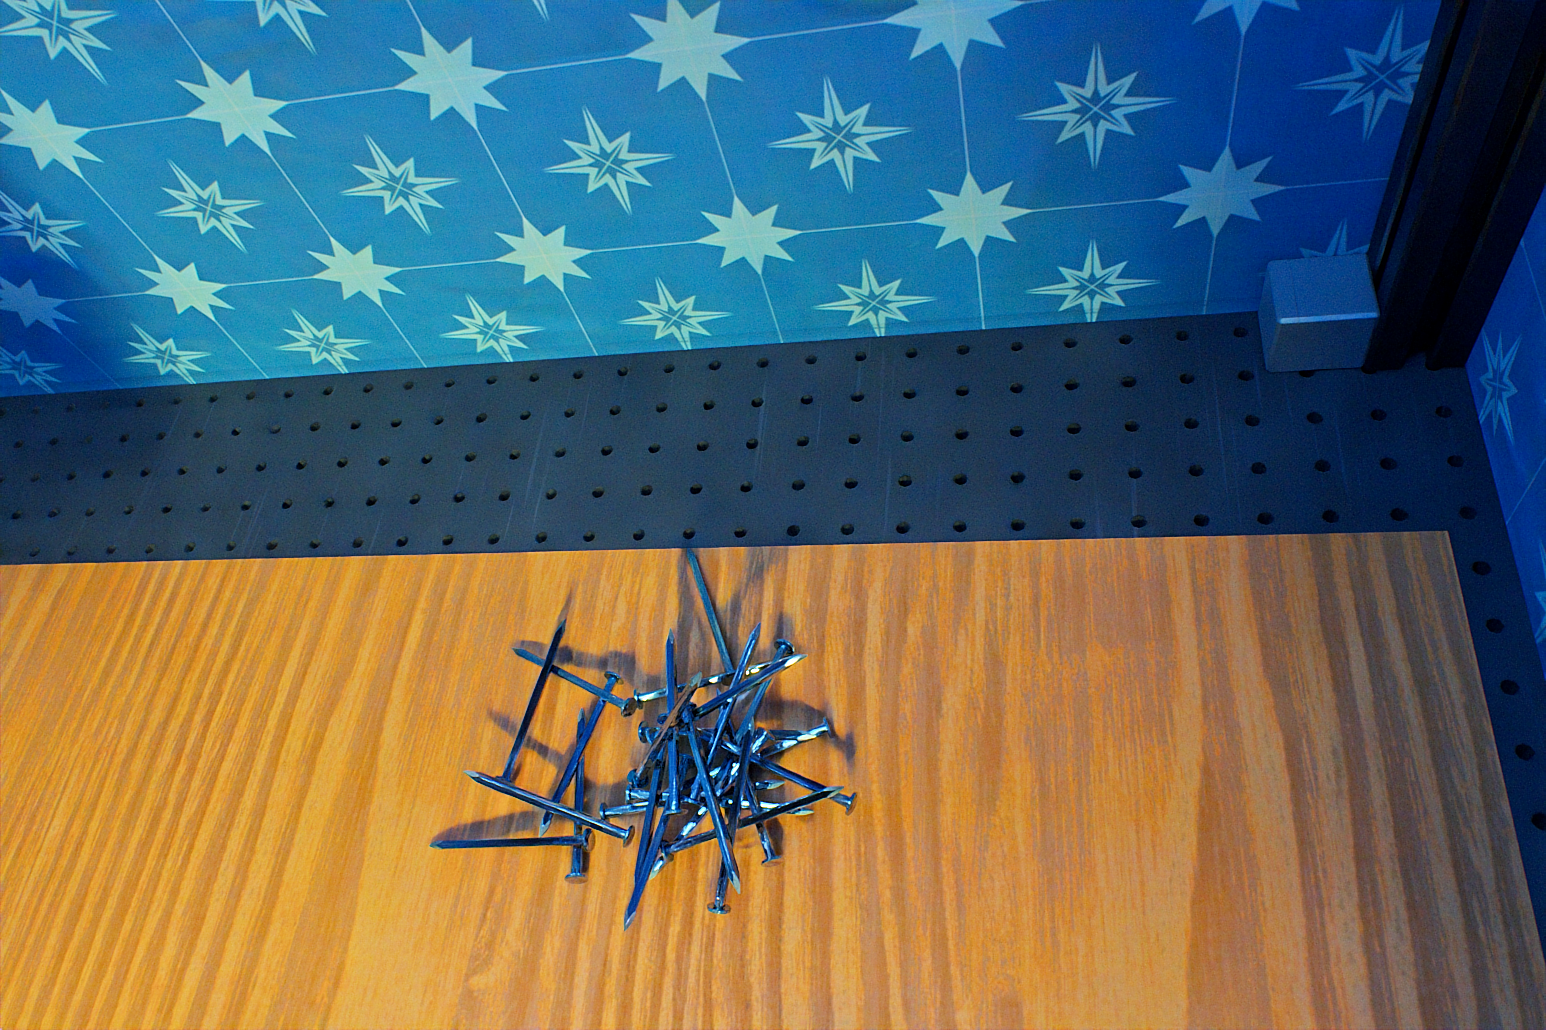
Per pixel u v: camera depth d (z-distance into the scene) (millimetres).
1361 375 510
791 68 453
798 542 533
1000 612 491
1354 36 416
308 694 551
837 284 556
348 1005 468
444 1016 457
